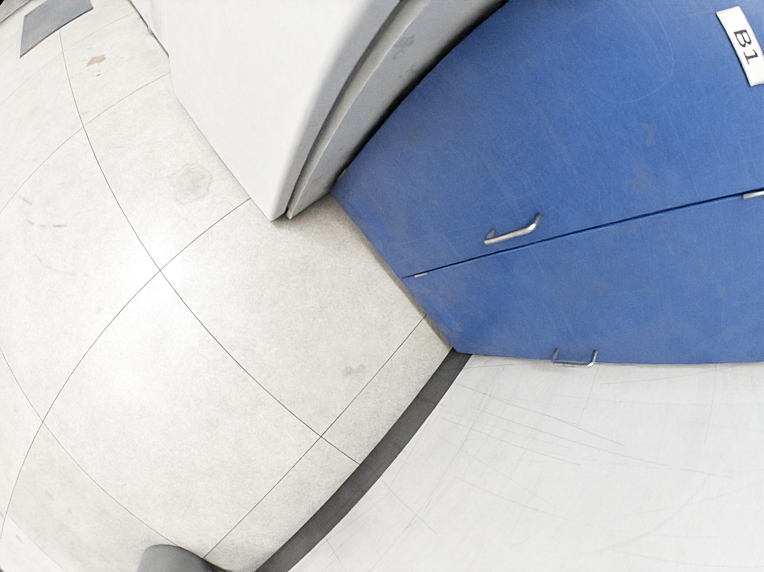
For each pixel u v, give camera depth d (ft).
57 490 0.657
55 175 0.962
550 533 0.899
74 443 0.954
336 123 1.081
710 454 0.548
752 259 0.424
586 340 1.416
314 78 0.710
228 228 1.939
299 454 2.048
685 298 0.783
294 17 0.529
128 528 1.021
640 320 1.048
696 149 0.444
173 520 1.316
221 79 0.984
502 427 1.728
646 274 0.895
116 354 1.357
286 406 2.056
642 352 1.138
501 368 2.230
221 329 1.859
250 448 1.844
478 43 0.717
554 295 1.388
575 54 0.540
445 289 2.066
